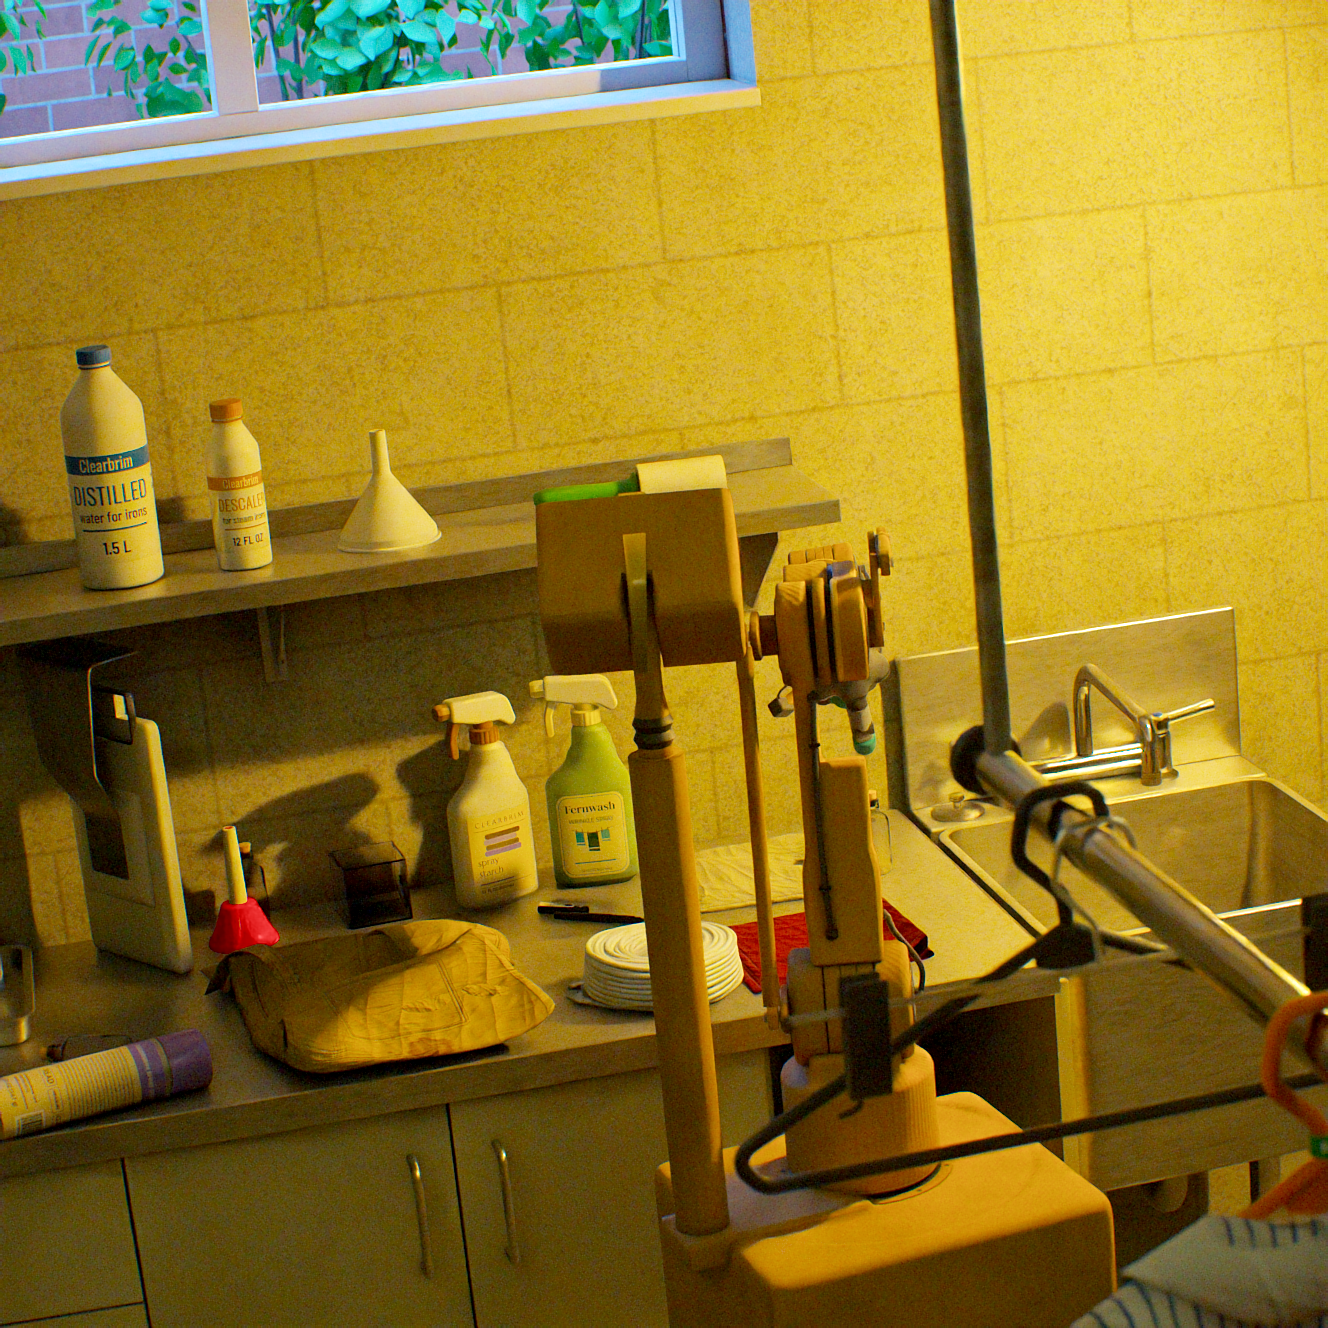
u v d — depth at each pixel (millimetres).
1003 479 4123
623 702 4075
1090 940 1866
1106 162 4056
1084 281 4086
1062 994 3672
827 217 3989
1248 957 1585
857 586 3202
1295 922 3733
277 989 3722
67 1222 3460
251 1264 3521
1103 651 4187
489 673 4025
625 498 3016
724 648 3041
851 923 3192
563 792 3971
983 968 3627
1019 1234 3132
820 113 3956
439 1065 3498
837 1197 3207
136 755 3759
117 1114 3439
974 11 3970
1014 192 4037
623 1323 3642
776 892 3915
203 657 3936
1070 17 4001
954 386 4079
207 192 3805
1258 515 4218
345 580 3727
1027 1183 3215
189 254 3818
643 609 2959
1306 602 4263
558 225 3913
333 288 3868
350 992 3577
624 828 3990
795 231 3984
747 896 3912
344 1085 3468
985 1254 3123
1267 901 4203
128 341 3825
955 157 1843
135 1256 3487
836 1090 1850
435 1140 3536
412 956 3705
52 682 3759
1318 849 4027
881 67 3960
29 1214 3448
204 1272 3510
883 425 4069
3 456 3822
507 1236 3543
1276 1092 1508
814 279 4004
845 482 4075
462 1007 3555
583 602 2972
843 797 3196
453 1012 3550
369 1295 3562
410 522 3803
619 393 3980
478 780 3926
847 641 3184
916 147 3994
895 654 4144
